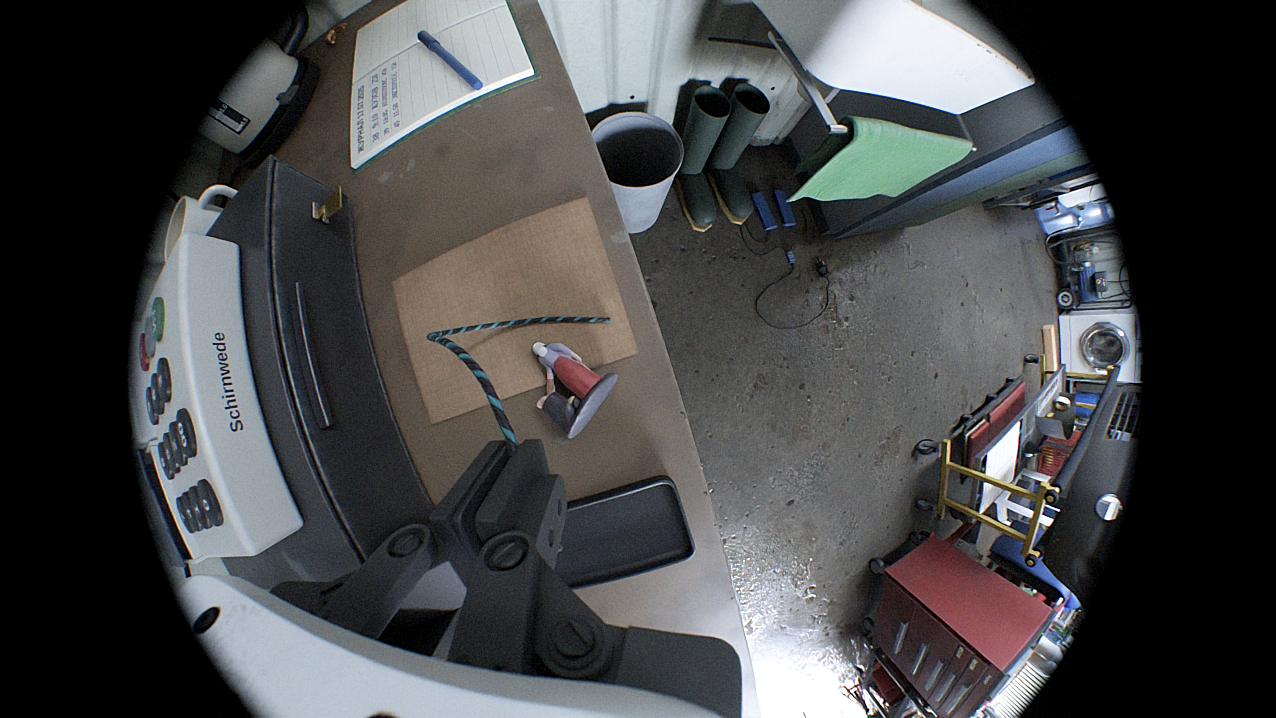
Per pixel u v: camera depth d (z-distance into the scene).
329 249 0.144
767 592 1.097
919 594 0.760
